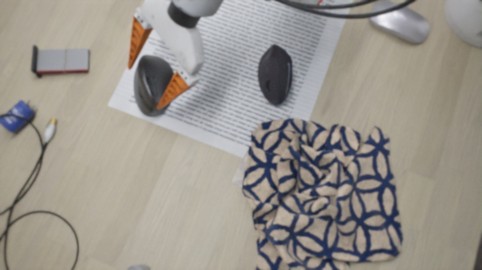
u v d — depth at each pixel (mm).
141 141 746
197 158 734
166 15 612
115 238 702
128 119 759
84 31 811
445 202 698
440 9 795
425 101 747
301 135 719
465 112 739
